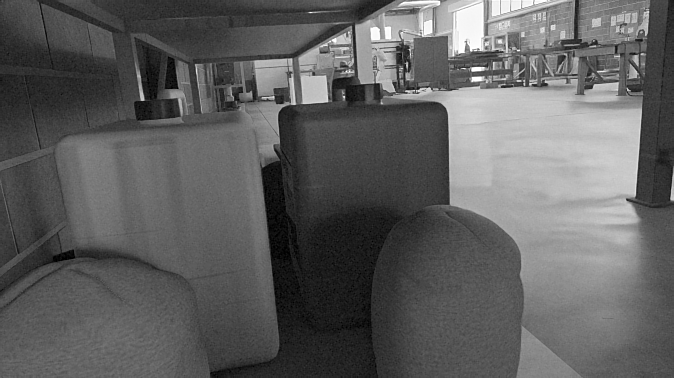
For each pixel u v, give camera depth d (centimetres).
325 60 1273.7
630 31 1468.3
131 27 124.0
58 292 40.5
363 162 68.6
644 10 1410.7
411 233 50.6
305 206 68.5
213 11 118.6
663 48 159.4
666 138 166.4
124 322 40.0
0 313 39.8
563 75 1183.1
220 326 63.1
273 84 1619.6
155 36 162.1
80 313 39.3
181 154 57.5
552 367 61.5
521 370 61.4
